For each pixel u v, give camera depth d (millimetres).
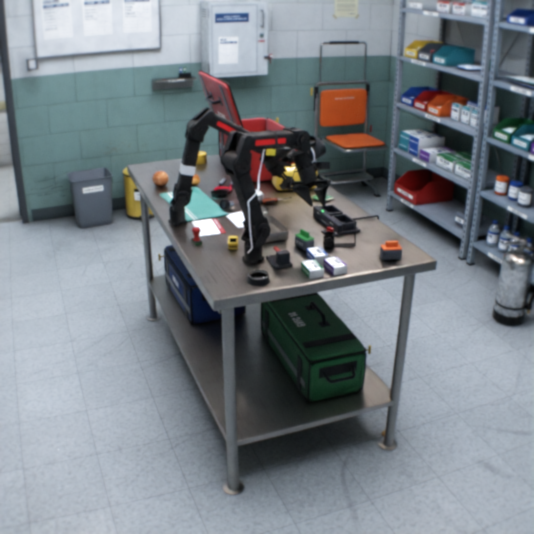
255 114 5117
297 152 2134
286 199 2709
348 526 2182
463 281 3931
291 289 1998
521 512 2208
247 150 1934
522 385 2937
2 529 2104
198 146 2333
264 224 2100
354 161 5637
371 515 2228
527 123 3748
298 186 2193
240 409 2409
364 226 2445
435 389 2924
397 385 2426
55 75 4407
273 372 2632
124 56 4538
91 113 4622
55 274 3969
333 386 2446
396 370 2399
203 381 2569
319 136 5411
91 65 4475
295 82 5126
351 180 5185
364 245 2283
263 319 2852
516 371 3044
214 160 3228
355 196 5327
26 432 2600
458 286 3869
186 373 3034
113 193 4943
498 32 3491
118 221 4785
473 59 4103
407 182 4914
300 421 2347
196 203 2650
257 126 3257
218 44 4542
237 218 2504
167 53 4648
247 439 2258
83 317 3492
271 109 5149
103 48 4428
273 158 2437
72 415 2720
